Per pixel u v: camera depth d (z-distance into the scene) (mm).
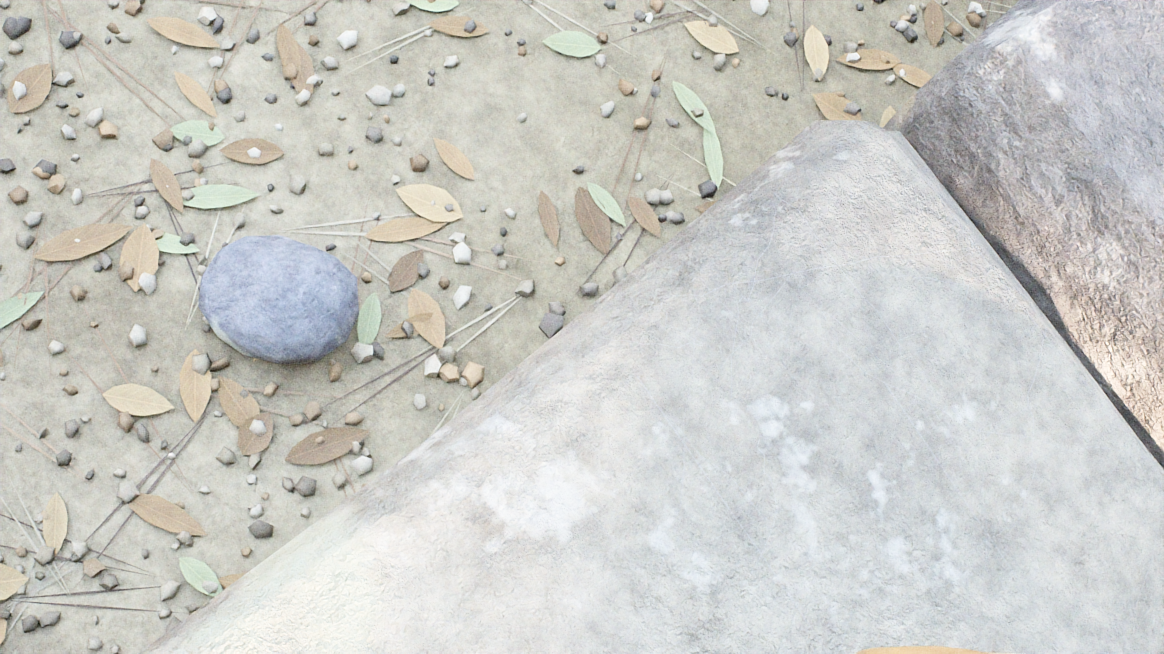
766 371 300
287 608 267
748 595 287
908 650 258
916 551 298
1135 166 336
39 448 973
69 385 985
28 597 947
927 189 320
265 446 1006
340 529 277
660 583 284
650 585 283
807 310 306
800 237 310
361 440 1022
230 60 1075
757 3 1186
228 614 268
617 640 279
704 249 309
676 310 299
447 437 292
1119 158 335
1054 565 304
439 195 1084
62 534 961
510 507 281
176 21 1071
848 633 290
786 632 287
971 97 345
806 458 297
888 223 316
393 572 273
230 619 267
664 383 295
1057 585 303
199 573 976
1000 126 344
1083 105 337
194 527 983
